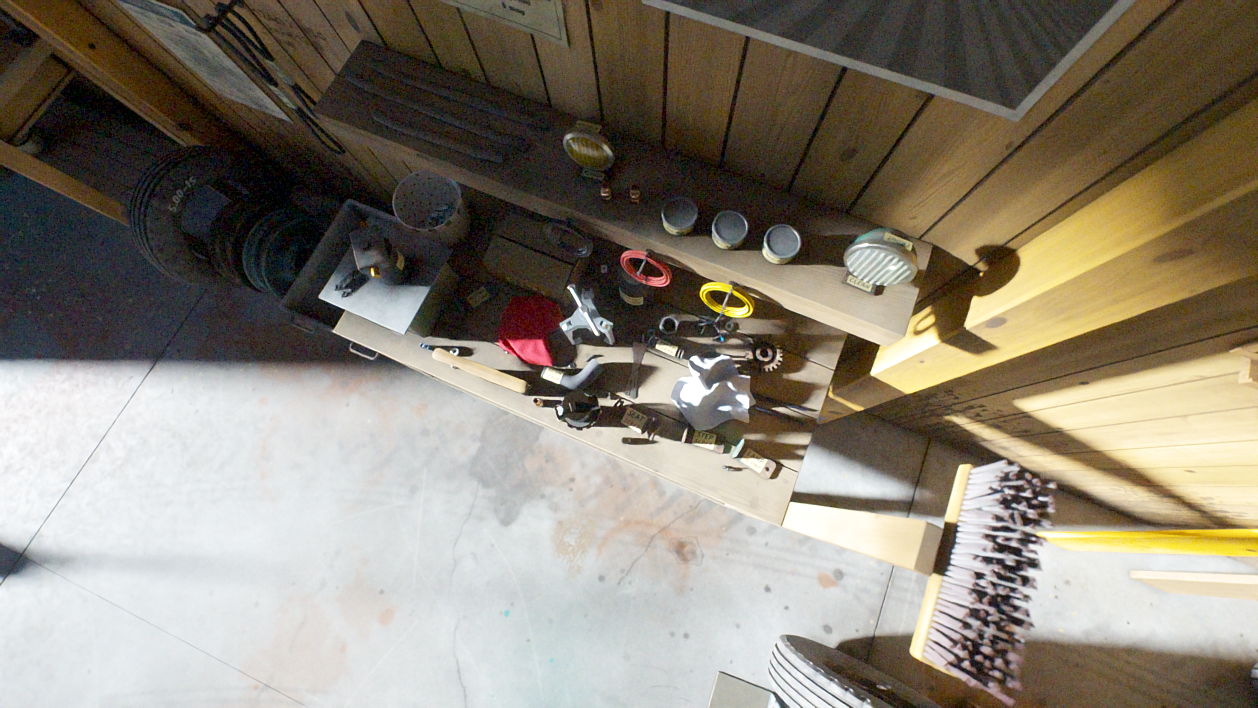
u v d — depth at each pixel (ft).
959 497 2.276
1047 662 6.488
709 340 4.706
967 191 2.817
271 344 7.732
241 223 6.514
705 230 3.380
